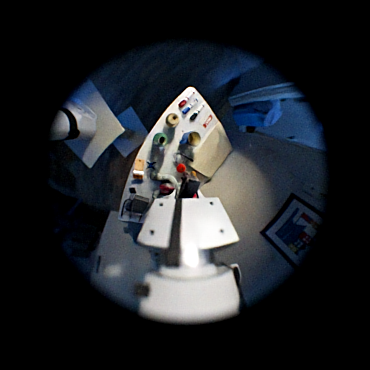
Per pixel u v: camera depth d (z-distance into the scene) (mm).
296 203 157
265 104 541
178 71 461
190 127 377
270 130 1195
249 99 639
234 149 589
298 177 177
